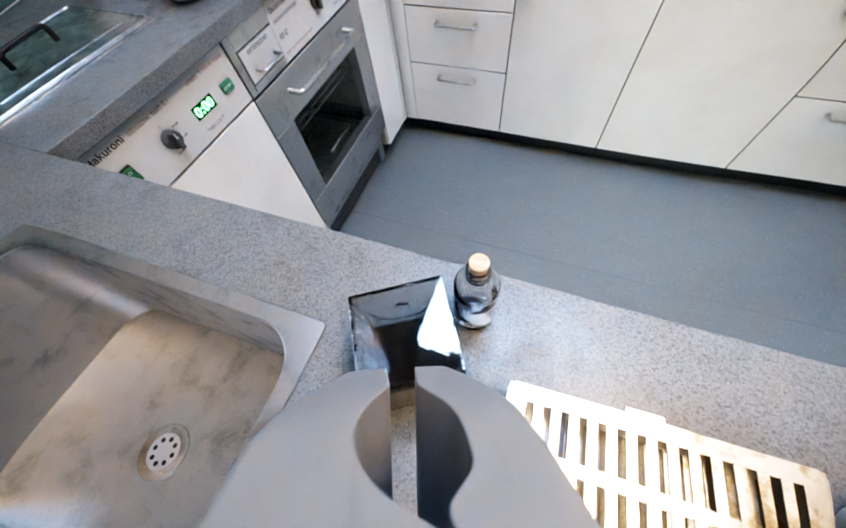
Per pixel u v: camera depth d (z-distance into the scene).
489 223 1.507
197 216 0.423
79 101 0.574
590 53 1.238
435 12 1.300
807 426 0.264
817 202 1.433
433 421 0.099
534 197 1.563
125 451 0.464
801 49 1.048
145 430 0.475
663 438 0.237
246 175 0.884
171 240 0.407
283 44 0.890
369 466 0.093
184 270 0.383
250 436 0.288
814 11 0.969
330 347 0.324
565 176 1.614
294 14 0.901
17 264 0.425
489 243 1.454
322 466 0.066
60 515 0.430
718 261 1.330
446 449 0.093
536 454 0.068
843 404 0.269
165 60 0.626
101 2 0.771
